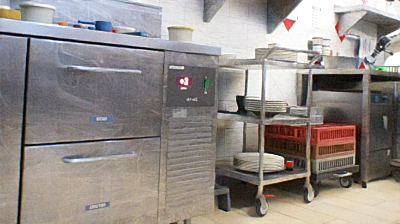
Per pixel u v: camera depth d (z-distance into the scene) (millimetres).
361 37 3918
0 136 1131
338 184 2927
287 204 2365
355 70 2918
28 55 1188
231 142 2810
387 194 2696
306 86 3424
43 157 1212
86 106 1305
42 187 1210
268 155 2525
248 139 2929
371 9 3585
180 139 1577
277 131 2834
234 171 2312
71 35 1266
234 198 2446
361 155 2859
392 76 3102
